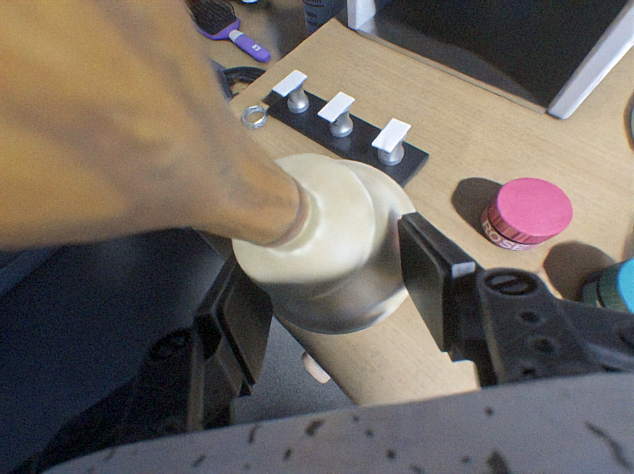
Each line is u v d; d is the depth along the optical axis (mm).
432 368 142
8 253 1206
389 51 235
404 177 179
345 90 226
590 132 178
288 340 1015
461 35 222
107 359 1093
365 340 152
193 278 1169
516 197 144
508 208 143
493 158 182
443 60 215
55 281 1272
